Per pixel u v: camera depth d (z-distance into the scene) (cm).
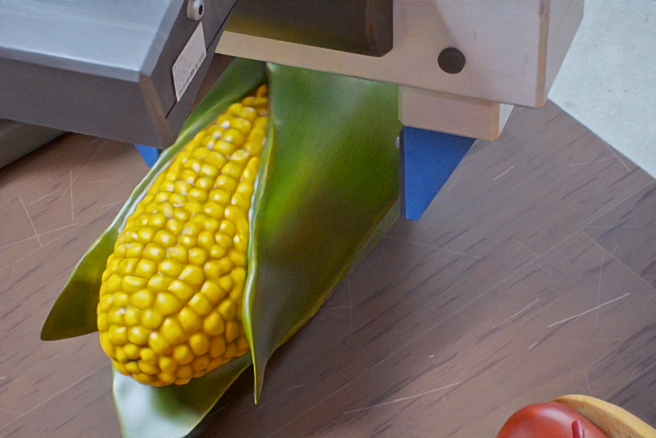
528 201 48.6
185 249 40.9
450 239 47.7
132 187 49.4
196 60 31.3
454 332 45.5
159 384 41.6
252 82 43.5
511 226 48.0
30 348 45.5
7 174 49.9
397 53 38.9
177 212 41.3
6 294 46.8
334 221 42.7
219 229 41.1
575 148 49.9
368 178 43.5
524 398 44.0
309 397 44.2
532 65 37.8
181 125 31.3
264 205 41.2
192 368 41.3
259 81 43.3
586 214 48.2
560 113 50.9
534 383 44.3
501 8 37.2
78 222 48.5
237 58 45.4
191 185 41.8
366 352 45.1
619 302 46.0
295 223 41.6
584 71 184.8
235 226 41.2
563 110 51.0
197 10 30.5
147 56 29.6
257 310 40.2
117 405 43.1
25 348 45.5
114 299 40.9
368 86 43.8
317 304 43.3
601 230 47.8
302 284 42.4
